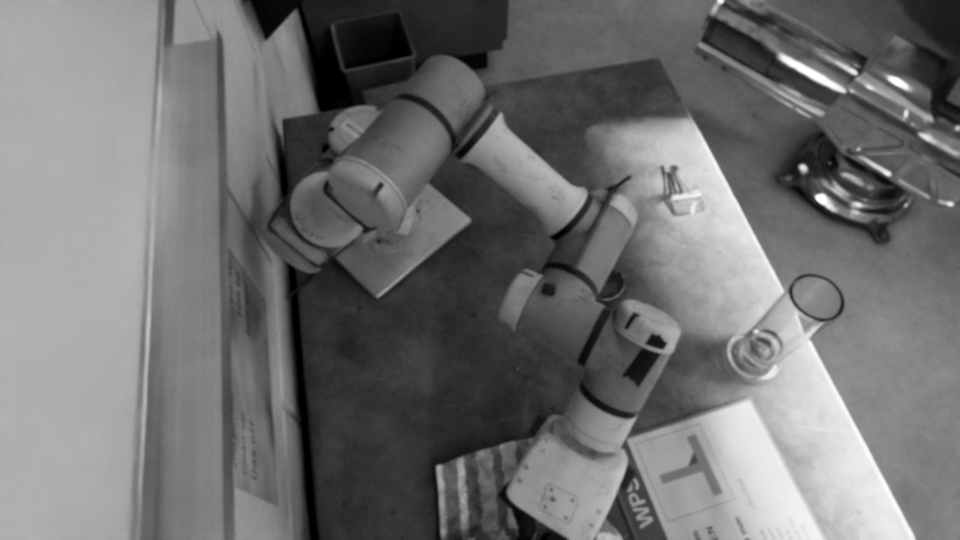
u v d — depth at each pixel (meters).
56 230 0.321
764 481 0.768
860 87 1.603
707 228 0.959
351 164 0.523
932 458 1.524
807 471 0.776
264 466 0.630
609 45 2.266
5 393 0.260
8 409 0.260
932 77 1.563
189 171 0.481
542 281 0.595
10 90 0.305
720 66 1.853
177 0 0.652
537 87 1.111
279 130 1.121
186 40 0.656
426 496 0.762
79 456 0.303
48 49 0.348
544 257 0.933
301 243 0.717
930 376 1.630
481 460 0.764
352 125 0.781
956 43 2.268
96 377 0.332
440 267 0.925
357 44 1.937
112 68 0.429
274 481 0.654
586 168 1.018
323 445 0.793
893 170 1.733
